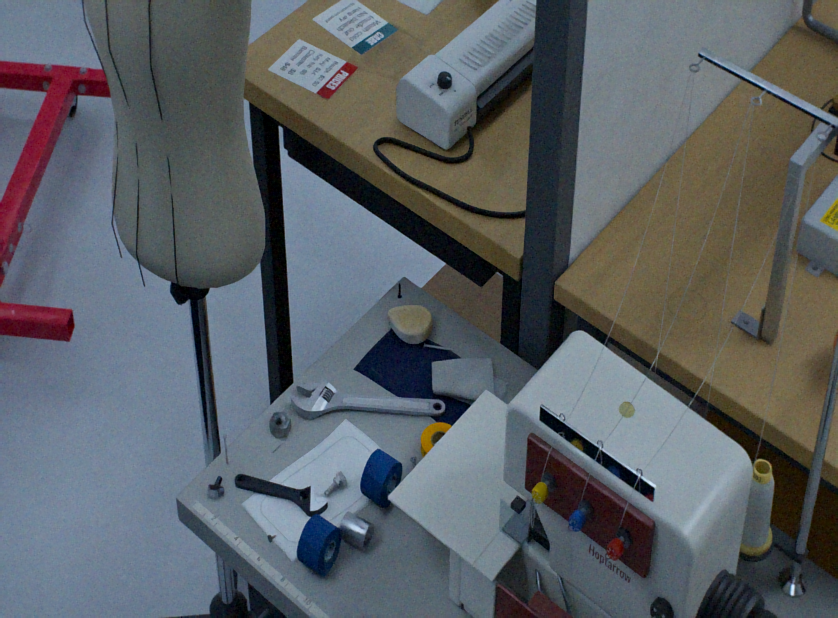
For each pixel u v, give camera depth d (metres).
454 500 2.084
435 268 3.745
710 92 2.570
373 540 2.169
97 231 3.834
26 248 3.791
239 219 2.315
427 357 2.411
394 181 2.482
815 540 2.853
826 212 2.329
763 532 2.061
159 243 2.327
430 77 2.509
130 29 2.114
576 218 2.309
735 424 2.218
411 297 2.503
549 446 1.889
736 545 1.938
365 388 2.367
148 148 2.255
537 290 2.347
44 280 3.713
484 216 2.411
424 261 3.762
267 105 2.643
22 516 3.226
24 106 4.178
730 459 1.867
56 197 3.922
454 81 2.509
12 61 4.318
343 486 2.234
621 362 1.963
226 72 2.167
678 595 1.842
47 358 3.537
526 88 2.637
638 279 2.315
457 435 2.163
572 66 2.122
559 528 1.954
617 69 2.243
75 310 3.643
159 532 3.198
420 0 2.814
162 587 3.104
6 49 4.357
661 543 1.823
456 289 3.385
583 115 2.205
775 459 2.986
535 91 2.166
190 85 2.153
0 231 3.623
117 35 2.138
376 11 2.793
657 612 1.858
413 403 2.334
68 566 3.139
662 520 1.806
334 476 2.247
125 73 2.177
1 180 3.967
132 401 3.447
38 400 3.448
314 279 3.718
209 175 2.260
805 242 2.334
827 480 2.088
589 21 2.116
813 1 2.826
